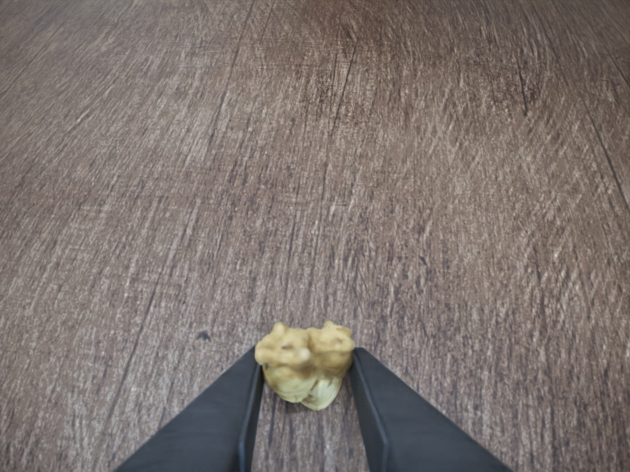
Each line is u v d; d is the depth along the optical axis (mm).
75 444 171
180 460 83
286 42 346
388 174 256
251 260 224
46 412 179
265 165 264
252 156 269
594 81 310
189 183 258
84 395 184
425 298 208
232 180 258
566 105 292
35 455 167
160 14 389
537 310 201
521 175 252
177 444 89
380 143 272
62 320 206
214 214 243
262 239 232
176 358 194
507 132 275
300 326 202
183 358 194
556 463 159
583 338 190
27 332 203
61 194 257
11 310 210
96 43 365
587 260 216
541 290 207
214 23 372
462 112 288
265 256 225
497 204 240
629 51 338
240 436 97
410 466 84
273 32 357
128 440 172
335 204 244
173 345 198
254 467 166
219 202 248
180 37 360
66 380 188
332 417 177
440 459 85
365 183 252
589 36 351
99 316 207
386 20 364
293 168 261
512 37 347
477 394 179
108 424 176
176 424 98
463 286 211
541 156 262
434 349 192
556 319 197
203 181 258
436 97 298
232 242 231
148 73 330
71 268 225
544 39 346
